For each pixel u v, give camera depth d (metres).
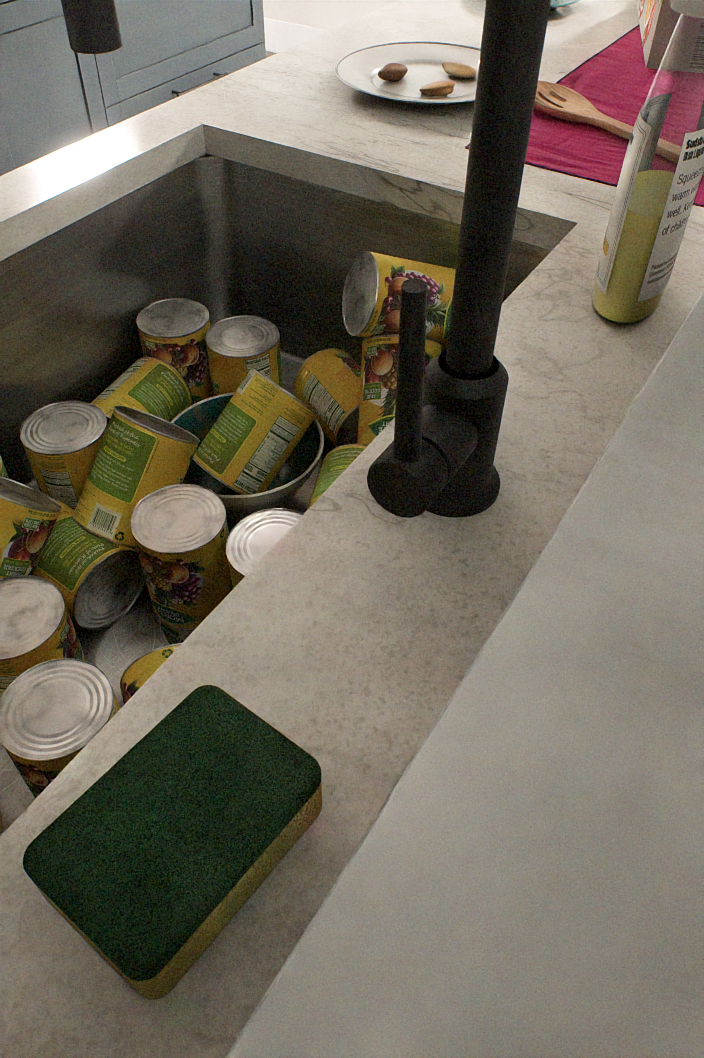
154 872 0.274
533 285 0.611
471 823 0.156
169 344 0.826
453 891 0.147
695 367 0.263
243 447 0.728
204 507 0.651
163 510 0.648
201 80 2.513
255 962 0.284
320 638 0.382
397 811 0.158
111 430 0.665
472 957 0.139
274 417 0.726
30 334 0.747
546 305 0.591
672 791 0.161
